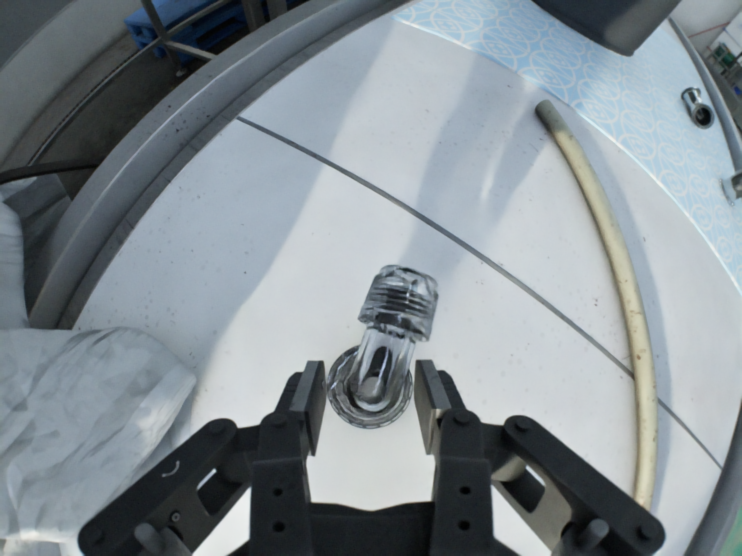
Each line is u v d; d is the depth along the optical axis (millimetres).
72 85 1243
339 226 182
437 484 56
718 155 250
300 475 58
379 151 197
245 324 165
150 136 164
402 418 156
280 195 186
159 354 118
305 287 172
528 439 70
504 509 142
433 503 56
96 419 89
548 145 208
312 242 179
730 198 215
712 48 1739
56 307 153
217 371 158
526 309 173
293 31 204
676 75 311
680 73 323
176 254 174
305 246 178
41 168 128
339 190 188
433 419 90
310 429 92
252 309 168
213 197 185
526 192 194
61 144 1077
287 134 199
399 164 195
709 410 154
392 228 182
